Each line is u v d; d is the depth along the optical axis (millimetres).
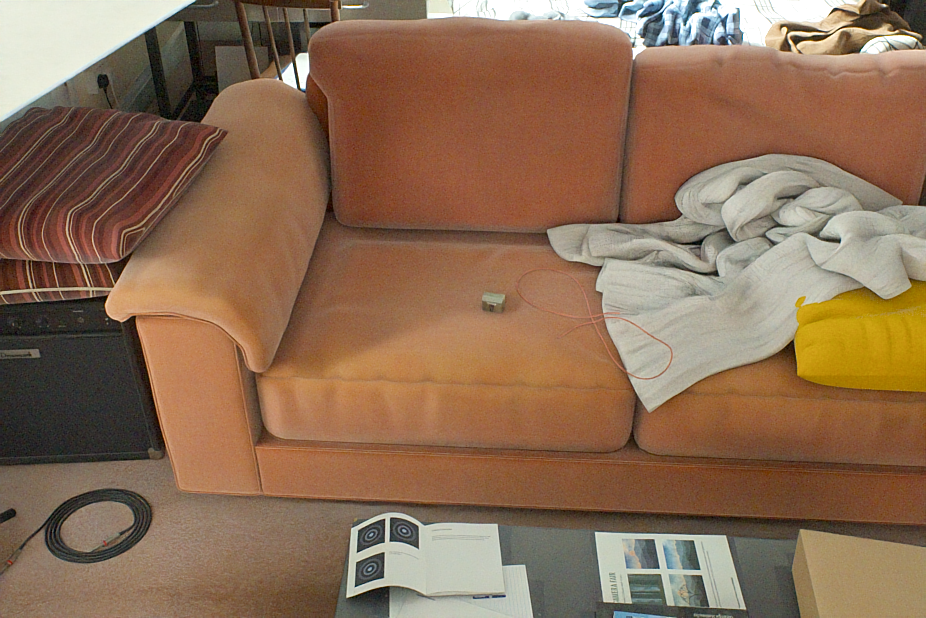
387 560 1387
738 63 2118
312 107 2351
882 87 2101
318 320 1982
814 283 1863
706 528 2068
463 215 2258
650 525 2075
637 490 1984
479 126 2169
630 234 2127
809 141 2153
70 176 1819
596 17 3120
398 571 1372
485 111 2150
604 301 1997
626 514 2101
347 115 2186
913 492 1946
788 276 1908
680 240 2184
